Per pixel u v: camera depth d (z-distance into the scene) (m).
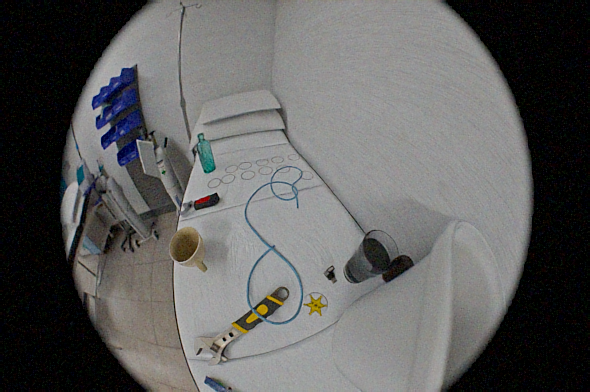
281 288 0.236
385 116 0.236
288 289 0.247
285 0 0.276
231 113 0.576
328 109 0.413
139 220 0.721
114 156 0.409
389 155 0.260
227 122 0.609
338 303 0.227
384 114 0.236
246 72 0.748
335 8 0.153
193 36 0.323
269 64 0.769
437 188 0.164
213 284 0.226
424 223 0.201
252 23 0.449
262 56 0.698
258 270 0.269
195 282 0.217
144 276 0.579
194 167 0.527
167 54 0.302
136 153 0.496
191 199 0.389
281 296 0.234
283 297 0.233
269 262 0.286
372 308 0.117
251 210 0.388
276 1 0.328
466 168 0.097
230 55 0.593
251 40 0.564
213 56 0.536
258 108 0.633
